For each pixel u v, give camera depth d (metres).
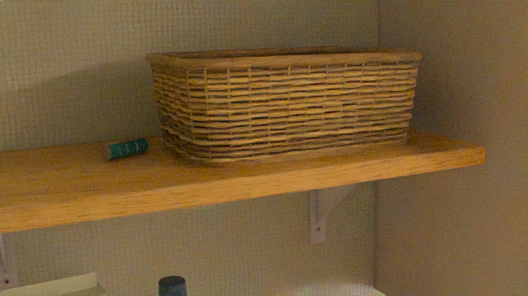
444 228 0.749
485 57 0.657
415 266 0.809
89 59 0.682
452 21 0.698
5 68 0.644
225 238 0.792
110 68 0.693
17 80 0.652
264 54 0.729
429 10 0.732
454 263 0.737
